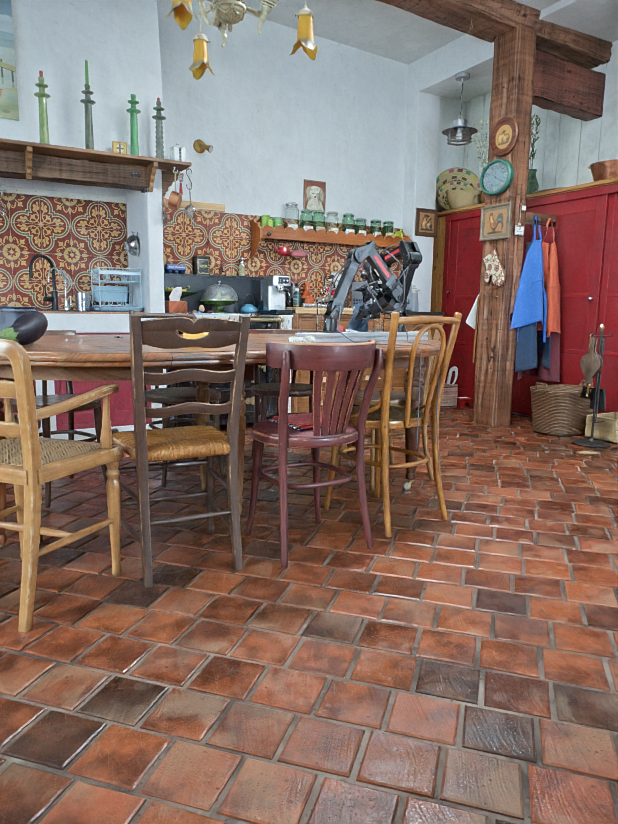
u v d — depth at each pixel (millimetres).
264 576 2144
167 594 1996
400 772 1239
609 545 2472
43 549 1807
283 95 5156
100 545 2397
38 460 1752
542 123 5643
